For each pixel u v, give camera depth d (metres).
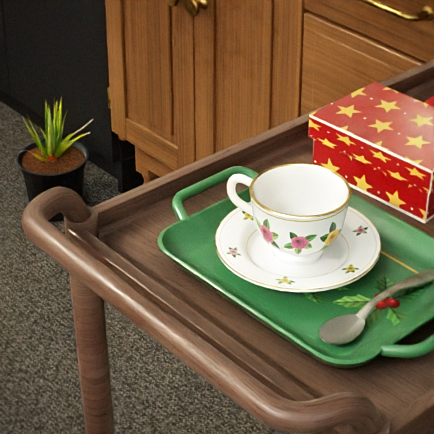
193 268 0.937
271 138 1.126
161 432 1.803
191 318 0.881
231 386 0.753
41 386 1.892
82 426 1.812
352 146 1.058
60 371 1.925
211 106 1.942
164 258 0.986
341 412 0.732
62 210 0.957
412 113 1.088
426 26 1.490
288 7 1.695
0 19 2.511
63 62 2.358
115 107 2.188
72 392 1.881
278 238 0.927
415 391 0.843
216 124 1.963
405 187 1.035
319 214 0.909
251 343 0.890
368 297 0.932
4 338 1.997
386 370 0.863
